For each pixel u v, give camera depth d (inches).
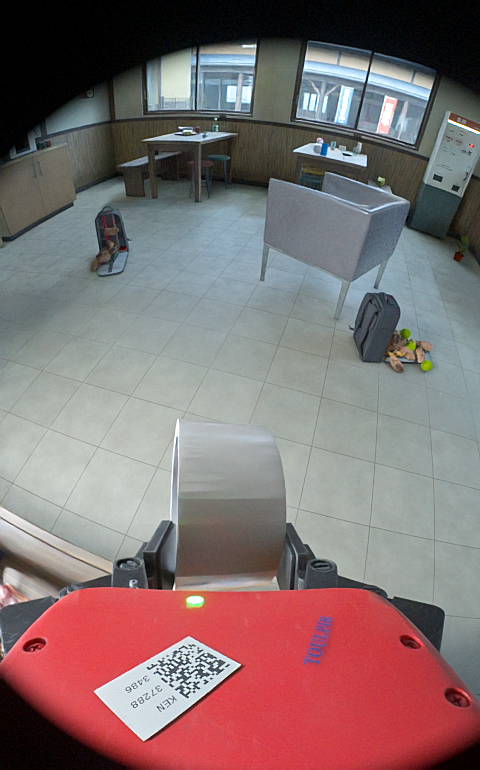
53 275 77.56
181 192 131.74
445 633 36.64
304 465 50.90
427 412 61.59
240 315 72.72
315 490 48.46
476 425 61.44
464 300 96.75
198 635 2.22
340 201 55.47
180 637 2.16
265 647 2.13
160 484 45.68
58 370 56.25
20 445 45.40
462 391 67.29
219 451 5.38
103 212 75.31
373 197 69.07
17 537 13.67
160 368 59.65
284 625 2.48
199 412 54.55
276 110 114.80
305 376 63.04
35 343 60.08
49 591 12.50
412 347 68.78
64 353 59.19
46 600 3.08
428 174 114.81
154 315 69.45
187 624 2.38
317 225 61.94
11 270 78.82
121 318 67.71
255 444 5.81
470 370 72.67
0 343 58.97
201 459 5.14
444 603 39.33
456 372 71.17
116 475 45.40
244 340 67.39
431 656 2.05
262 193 140.19
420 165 120.67
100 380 56.05
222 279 82.02
